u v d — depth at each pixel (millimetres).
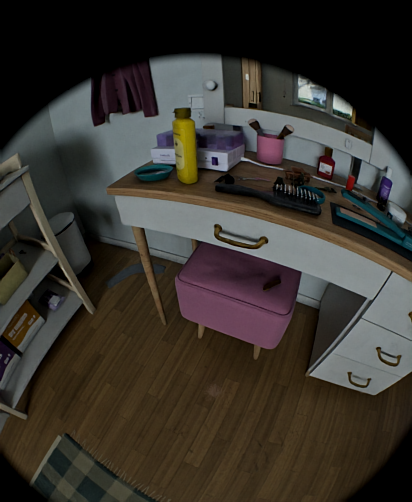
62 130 874
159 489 673
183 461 756
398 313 411
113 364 1032
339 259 420
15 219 979
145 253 773
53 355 1059
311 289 1096
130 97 613
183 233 582
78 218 1500
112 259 1480
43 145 891
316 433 771
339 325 648
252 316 696
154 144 838
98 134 862
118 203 591
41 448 731
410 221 449
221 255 776
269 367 989
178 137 405
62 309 1069
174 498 647
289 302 662
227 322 785
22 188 548
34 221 1133
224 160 506
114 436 819
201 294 731
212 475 712
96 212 1383
